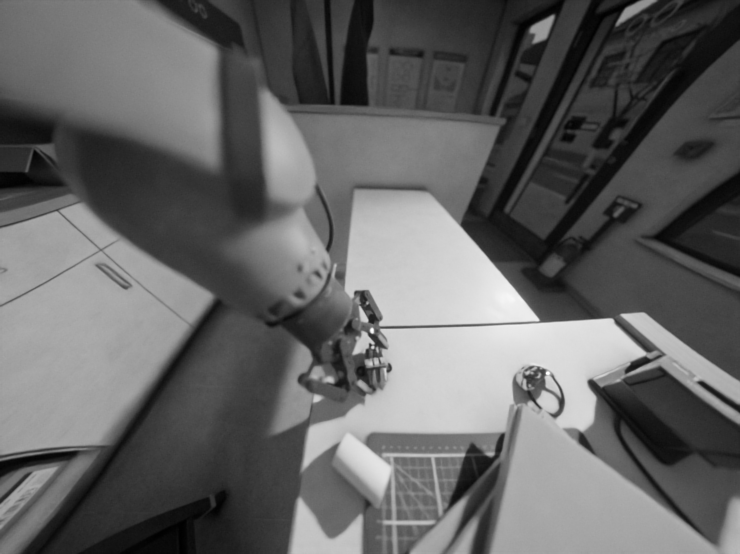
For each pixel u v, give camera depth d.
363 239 0.536
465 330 0.312
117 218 0.076
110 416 0.536
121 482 0.519
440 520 0.140
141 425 0.644
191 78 0.057
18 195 0.442
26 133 0.541
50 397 0.412
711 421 0.140
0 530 0.399
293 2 0.652
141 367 0.651
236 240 0.103
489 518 0.129
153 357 0.701
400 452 0.186
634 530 0.113
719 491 0.159
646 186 0.906
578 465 0.141
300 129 0.757
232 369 0.853
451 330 0.311
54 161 0.483
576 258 1.198
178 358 0.869
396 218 0.658
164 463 0.570
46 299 0.413
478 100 2.464
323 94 0.835
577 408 0.217
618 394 0.211
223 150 0.068
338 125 0.754
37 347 0.396
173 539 0.356
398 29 1.989
